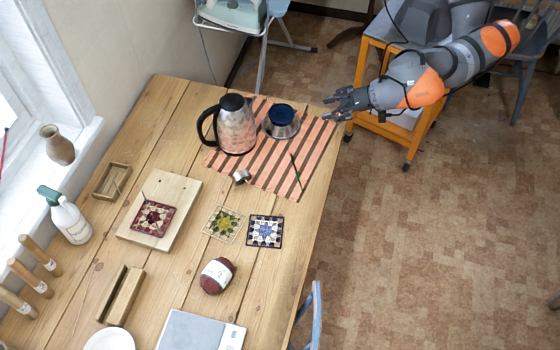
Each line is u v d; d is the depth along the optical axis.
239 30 1.739
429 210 2.282
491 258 2.133
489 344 1.918
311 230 1.387
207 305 1.264
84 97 1.402
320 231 2.227
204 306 1.263
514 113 2.519
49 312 1.261
